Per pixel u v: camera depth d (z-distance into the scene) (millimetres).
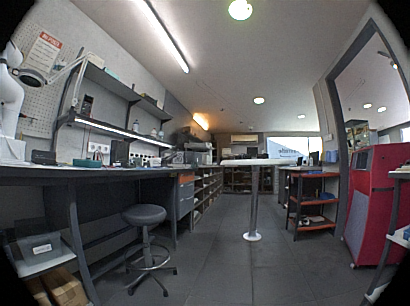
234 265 1025
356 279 430
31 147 472
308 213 1661
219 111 3206
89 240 817
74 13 529
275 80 1814
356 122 1382
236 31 1057
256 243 1390
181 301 610
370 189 604
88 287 343
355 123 1427
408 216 311
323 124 1622
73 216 396
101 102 1040
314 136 4445
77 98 692
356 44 666
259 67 1576
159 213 815
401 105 1231
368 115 2218
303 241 1241
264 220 2085
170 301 599
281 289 645
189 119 3255
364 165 795
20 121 381
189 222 1745
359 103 1844
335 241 1032
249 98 2481
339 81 1447
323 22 701
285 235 1477
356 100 1781
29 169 221
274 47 1191
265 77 1777
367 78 1125
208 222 2114
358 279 419
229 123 4117
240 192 4348
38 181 279
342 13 522
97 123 802
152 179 1453
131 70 1373
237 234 1666
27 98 405
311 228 1239
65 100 697
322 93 1538
